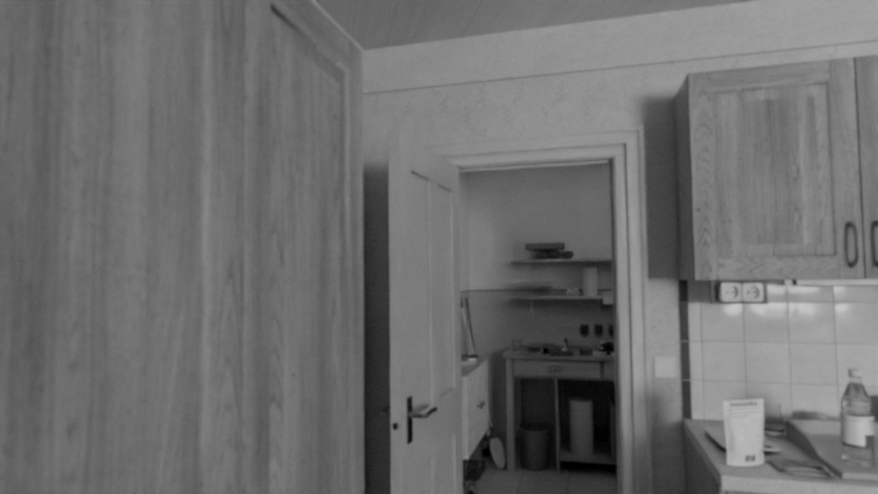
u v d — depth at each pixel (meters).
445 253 2.258
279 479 0.886
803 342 2.045
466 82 2.436
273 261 0.889
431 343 2.025
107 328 0.572
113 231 0.582
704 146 1.856
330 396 1.062
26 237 0.491
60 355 0.520
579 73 2.310
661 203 2.204
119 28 0.596
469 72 2.435
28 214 0.494
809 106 1.781
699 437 1.898
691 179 1.865
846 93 1.754
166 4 0.665
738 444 1.613
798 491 1.488
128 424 0.595
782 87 1.809
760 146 1.813
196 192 0.717
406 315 1.786
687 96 1.895
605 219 4.517
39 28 0.508
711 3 2.166
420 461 1.875
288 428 0.911
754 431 1.624
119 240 0.590
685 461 2.111
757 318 2.088
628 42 2.265
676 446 2.150
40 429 0.500
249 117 0.823
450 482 2.241
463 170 2.482
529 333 4.635
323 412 1.033
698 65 2.191
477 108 2.418
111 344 0.576
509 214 4.724
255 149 0.836
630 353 2.209
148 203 0.630
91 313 0.554
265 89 0.867
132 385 0.602
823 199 1.762
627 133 2.237
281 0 0.920
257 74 0.846
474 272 4.780
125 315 0.595
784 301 2.067
